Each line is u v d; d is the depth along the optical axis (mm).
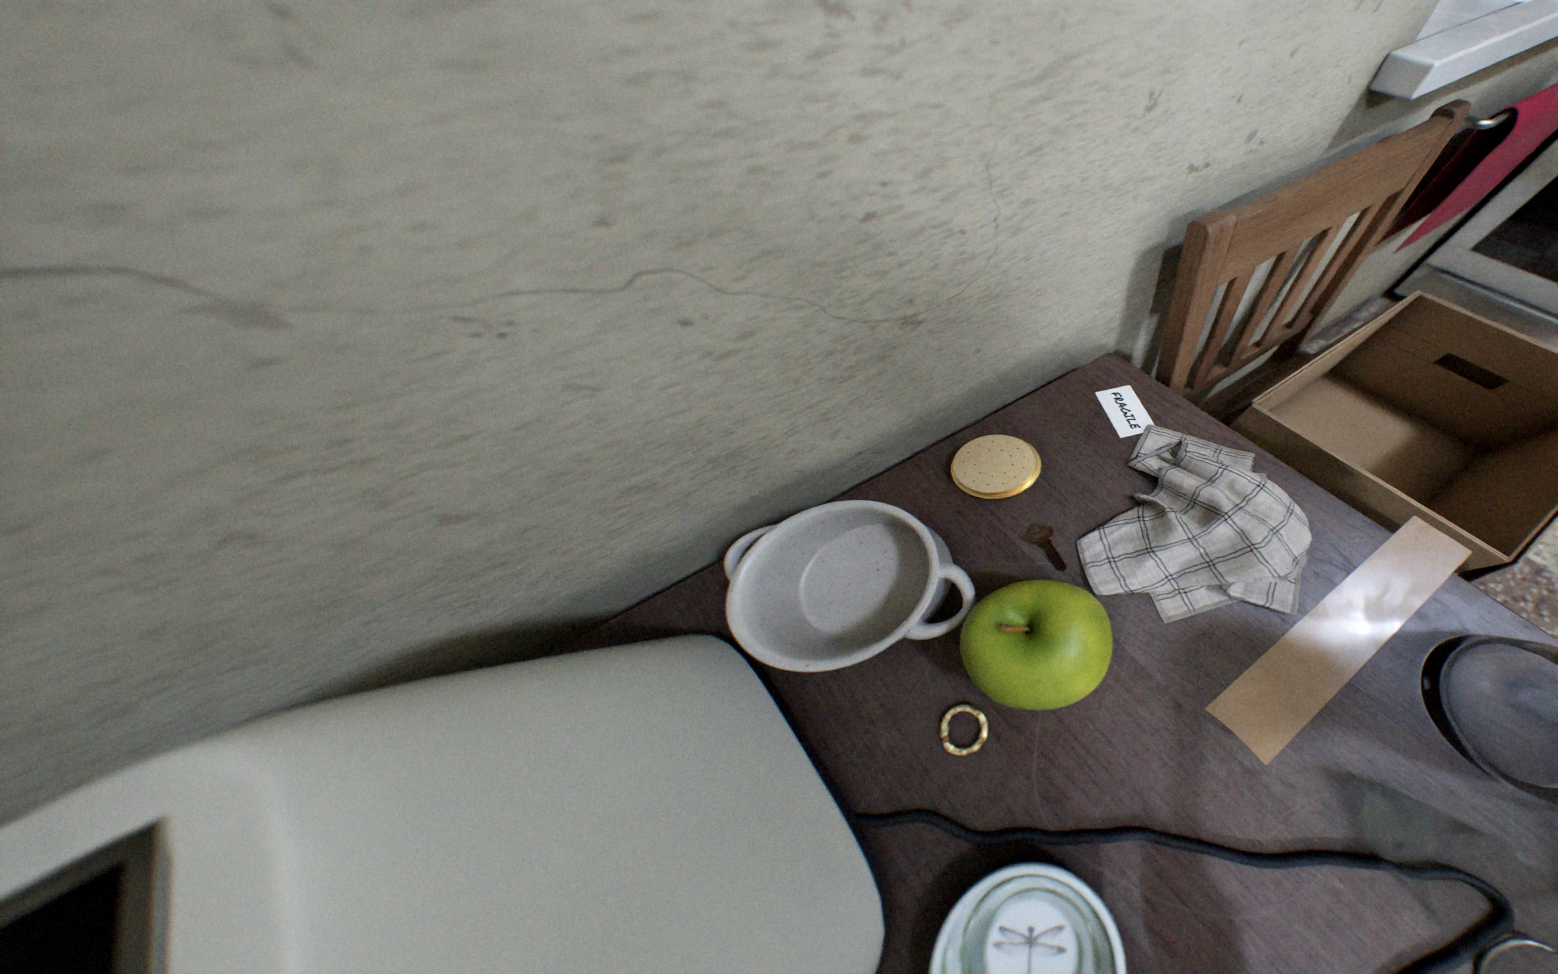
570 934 131
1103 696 279
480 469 194
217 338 122
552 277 154
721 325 205
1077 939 216
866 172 187
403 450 171
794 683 286
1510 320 1274
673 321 191
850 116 167
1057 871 220
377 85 105
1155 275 420
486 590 253
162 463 136
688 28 126
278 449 149
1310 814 247
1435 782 254
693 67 133
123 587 155
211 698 208
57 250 99
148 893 106
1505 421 614
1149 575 307
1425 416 701
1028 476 349
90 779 206
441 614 248
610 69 124
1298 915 225
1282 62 282
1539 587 980
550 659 205
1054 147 233
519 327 161
